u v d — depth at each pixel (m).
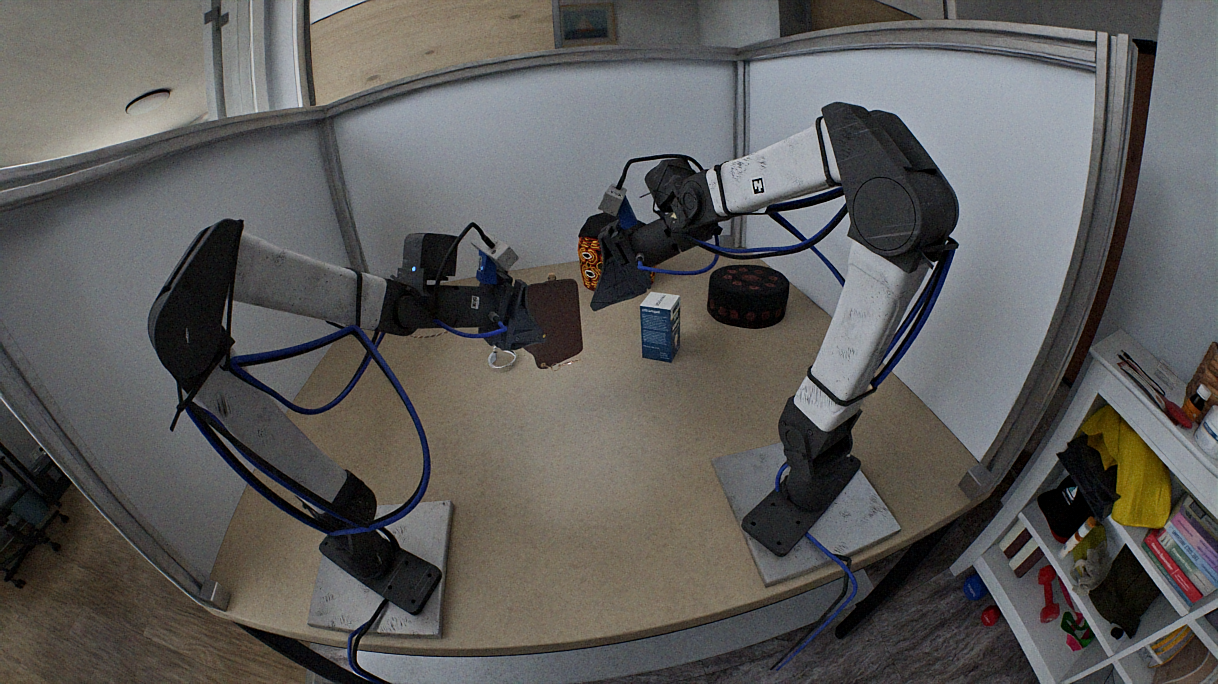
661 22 0.980
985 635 0.682
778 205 0.428
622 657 0.696
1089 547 0.448
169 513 0.284
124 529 0.171
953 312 0.527
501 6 0.894
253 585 0.345
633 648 0.713
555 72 0.944
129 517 0.189
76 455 0.125
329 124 0.831
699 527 0.475
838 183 0.294
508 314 0.548
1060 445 0.560
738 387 0.701
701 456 0.575
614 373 0.757
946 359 0.556
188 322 0.167
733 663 0.833
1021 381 0.400
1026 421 0.364
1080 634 0.420
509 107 0.973
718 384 0.712
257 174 0.585
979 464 0.445
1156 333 0.387
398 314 0.391
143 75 0.808
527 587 0.413
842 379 0.355
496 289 0.523
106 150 0.148
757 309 0.834
